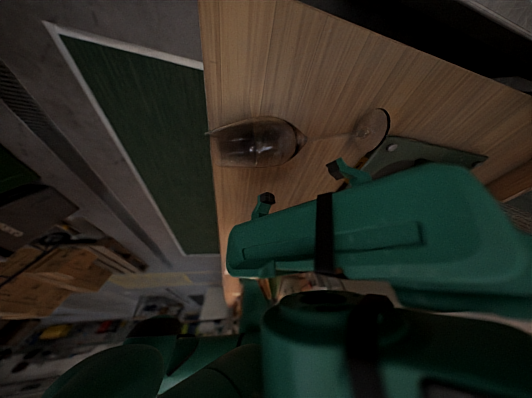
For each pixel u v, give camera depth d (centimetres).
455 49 50.0
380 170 28.2
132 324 923.0
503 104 22.6
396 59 17.4
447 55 51.9
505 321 35.2
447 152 26.4
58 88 69.6
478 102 22.0
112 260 194.0
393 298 60.1
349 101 20.3
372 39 15.9
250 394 9.3
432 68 18.3
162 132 88.6
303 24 14.7
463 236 6.0
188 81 71.8
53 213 112.5
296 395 5.7
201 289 423.5
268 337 7.5
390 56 17.1
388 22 53.1
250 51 15.8
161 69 67.6
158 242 191.2
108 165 102.1
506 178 35.1
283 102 19.7
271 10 13.8
